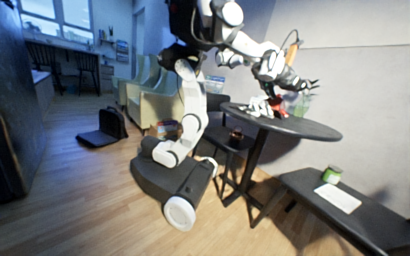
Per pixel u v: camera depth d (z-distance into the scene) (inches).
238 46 19.55
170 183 36.20
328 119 37.44
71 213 31.31
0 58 26.79
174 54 30.86
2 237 25.49
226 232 32.94
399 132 29.16
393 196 30.45
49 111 83.12
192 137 32.90
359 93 32.88
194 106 32.30
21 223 28.00
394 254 16.50
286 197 46.90
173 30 28.86
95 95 139.41
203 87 33.93
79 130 67.43
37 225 28.12
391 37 28.74
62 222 29.34
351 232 19.48
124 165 49.15
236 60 32.23
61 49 127.95
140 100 62.75
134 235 29.25
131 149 59.32
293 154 44.54
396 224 21.97
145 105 64.70
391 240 19.07
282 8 43.10
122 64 163.22
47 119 72.87
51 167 42.89
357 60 32.67
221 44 20.38
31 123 38.46
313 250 32.31
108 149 56.61
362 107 32.71
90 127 72.27
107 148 57.15
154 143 41.67
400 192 29.72
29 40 100.43
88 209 32.75
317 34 37.44
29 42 97.44
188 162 46.31
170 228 31.74
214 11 17.35
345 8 33.21
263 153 52.11
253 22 50.66
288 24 42.27
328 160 38.18
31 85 42.35
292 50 22.52
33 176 36.02
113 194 37.58
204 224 33.89
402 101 28.56
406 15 27.24
